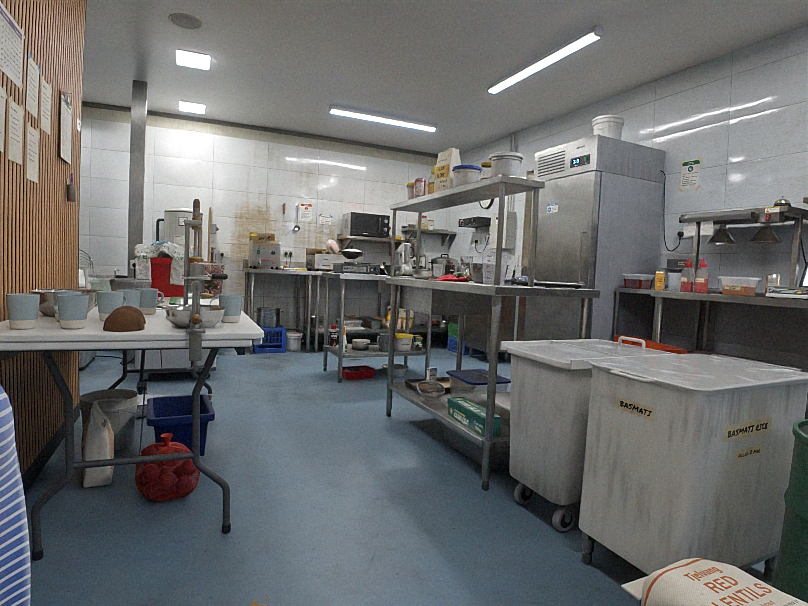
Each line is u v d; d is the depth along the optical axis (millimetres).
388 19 2937
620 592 1398
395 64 3599
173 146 5044
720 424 1224
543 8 2717
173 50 3466
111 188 4834
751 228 2953
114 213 4864
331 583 1396
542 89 3935
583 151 3321
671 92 3472
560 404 1655
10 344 1172
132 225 4151
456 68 3618
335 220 5852
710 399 1196
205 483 1998
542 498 2010
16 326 1238
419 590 1383
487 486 2063
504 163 2041
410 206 2818
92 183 4759
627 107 3842
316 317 5218
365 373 4104
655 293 2942
